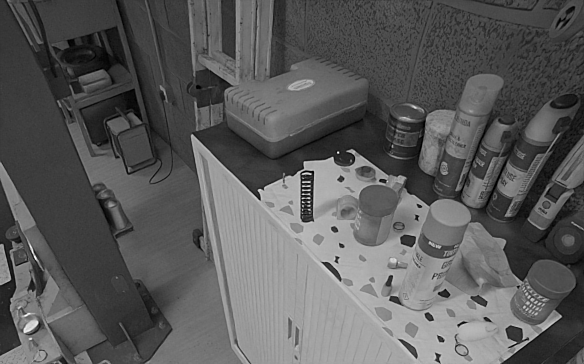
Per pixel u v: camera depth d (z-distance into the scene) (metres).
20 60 1.040
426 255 0.655
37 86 1.089
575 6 0.539
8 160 1.182
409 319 0.754
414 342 0.728
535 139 0.719
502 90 0.814
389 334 0.740
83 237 1.525
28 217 1.466
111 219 1.565
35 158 1.223
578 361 0.642
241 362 1.987
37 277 2.270
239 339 1.865
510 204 0.830
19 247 2.345
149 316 2.031
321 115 1.004
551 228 0.860
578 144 0.689
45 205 1.354
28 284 2.104
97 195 1.645
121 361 2.009
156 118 2.907
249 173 1.005
